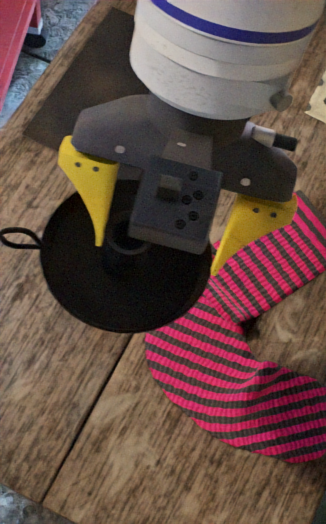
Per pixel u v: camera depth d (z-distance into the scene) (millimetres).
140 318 558
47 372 774
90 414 781
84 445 750
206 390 779
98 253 577
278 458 762
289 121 921
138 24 408
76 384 773
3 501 1492
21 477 731
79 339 791
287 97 401
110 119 468
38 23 1827
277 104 400
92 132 476
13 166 860
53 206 846
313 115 927
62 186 856
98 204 526
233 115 414
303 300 833
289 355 807
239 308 804
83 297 560
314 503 749
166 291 570
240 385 777
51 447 746
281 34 376
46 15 1963
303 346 812
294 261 845
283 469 760
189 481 746
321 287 841
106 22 947
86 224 587
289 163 488
